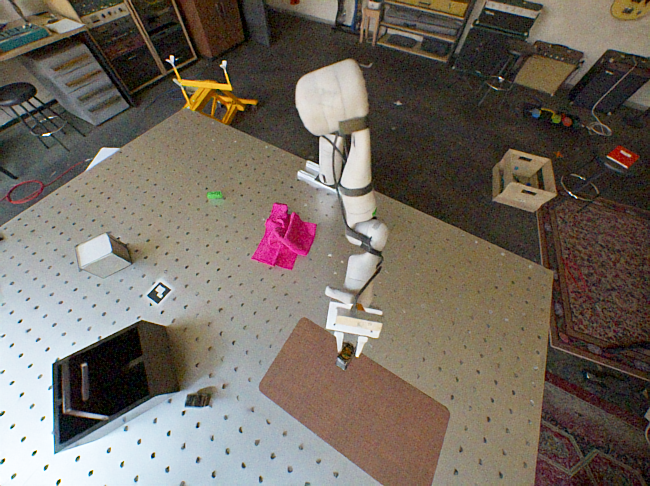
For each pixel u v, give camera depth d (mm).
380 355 685
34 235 849
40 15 2104
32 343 670
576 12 2660
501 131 2638
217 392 627
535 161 2106
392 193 2116
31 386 618
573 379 1406
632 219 2047
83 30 2010
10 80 2179
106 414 504
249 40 3622
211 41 3042
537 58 2863
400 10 3234
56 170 2139
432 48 3329
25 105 2331
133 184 985
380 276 810
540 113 2727
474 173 2280
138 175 1012
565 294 1675
